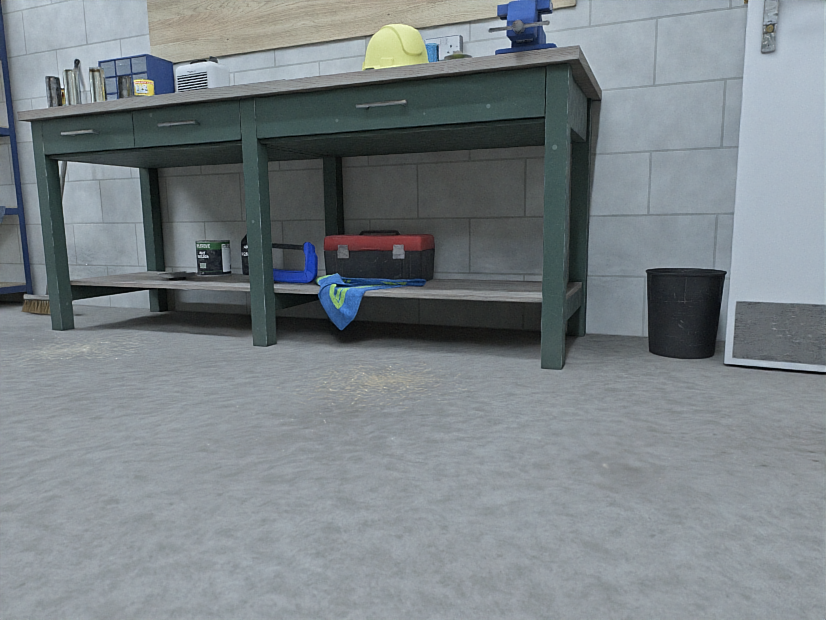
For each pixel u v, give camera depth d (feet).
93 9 10.035
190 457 3.851
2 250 11.749
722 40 6.734
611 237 7.478
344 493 3.312
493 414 4.611
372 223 8.678
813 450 3.820
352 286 7.184
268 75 8.969
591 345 7.038
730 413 4.555
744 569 2.549
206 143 7.431
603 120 7.318
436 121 6.017
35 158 8.202
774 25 5.345
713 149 6.921
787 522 2.932
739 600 2.344
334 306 6.904
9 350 7.226
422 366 6.148
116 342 7.620
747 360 5.837
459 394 5.149
